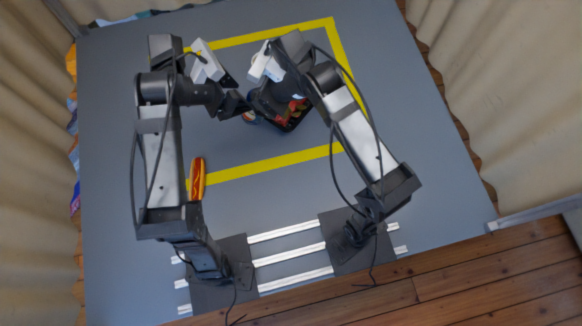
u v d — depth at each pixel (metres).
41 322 0.804
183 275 0.976
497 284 1.666
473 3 0.952
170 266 0.985
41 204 0.915
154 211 0.562
